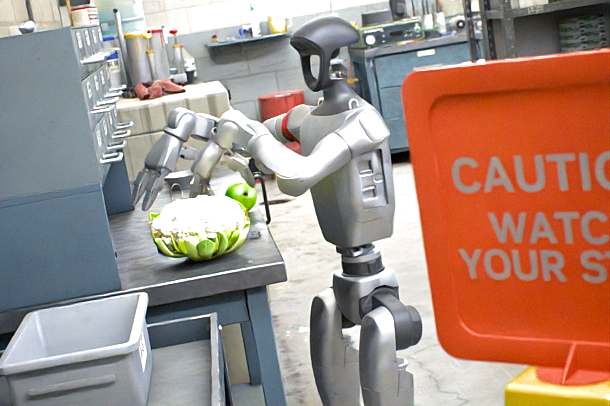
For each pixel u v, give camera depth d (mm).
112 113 2600
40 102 1926
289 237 6442
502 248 897
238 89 8814
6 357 1570
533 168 862
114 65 4174
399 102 8253
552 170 853
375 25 8345
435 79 892
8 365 1530
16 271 1970
